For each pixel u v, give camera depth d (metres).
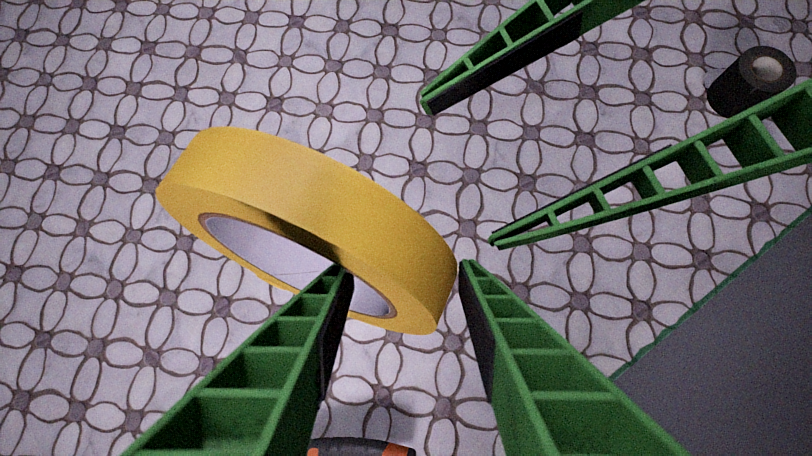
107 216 0.447
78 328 0.416
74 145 0.473
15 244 0.444
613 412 0.076
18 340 0.416
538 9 0.158
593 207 0.152
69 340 0.414
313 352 0.095
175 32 0.508
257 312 0.412
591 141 0.443
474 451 0.369
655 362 0.382
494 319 0.107
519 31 0.167
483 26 0.489
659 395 0.375
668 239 0.411
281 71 0.486
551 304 0.400
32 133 0.480
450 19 0.494
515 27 0.163
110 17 0.520
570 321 0.395
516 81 0.467
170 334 0.410
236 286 0.420
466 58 0.162
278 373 0.093
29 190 0.460
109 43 0.509
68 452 0.386
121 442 0.386
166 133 0.471
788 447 0.359
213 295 0.419
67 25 0.520
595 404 0.076
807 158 0.129
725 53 0.463
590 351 0.387
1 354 0.413
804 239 0.406
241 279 0.422
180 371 0.400
